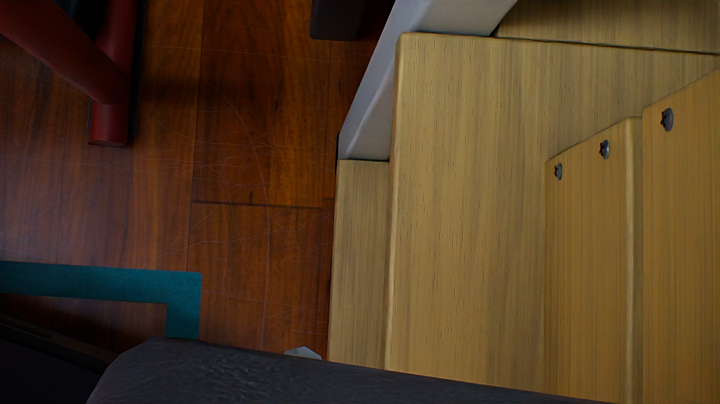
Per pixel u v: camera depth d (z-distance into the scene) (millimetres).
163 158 871
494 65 424
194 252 866
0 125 864
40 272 856
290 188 876
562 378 386
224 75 880
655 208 297
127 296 859
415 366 412
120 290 859
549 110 424
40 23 522
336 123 883
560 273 393
